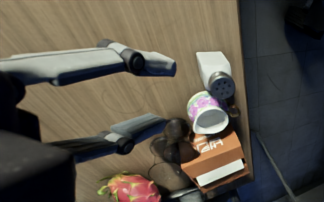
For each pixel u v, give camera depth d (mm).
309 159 2545
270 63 1216
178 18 261
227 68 280
